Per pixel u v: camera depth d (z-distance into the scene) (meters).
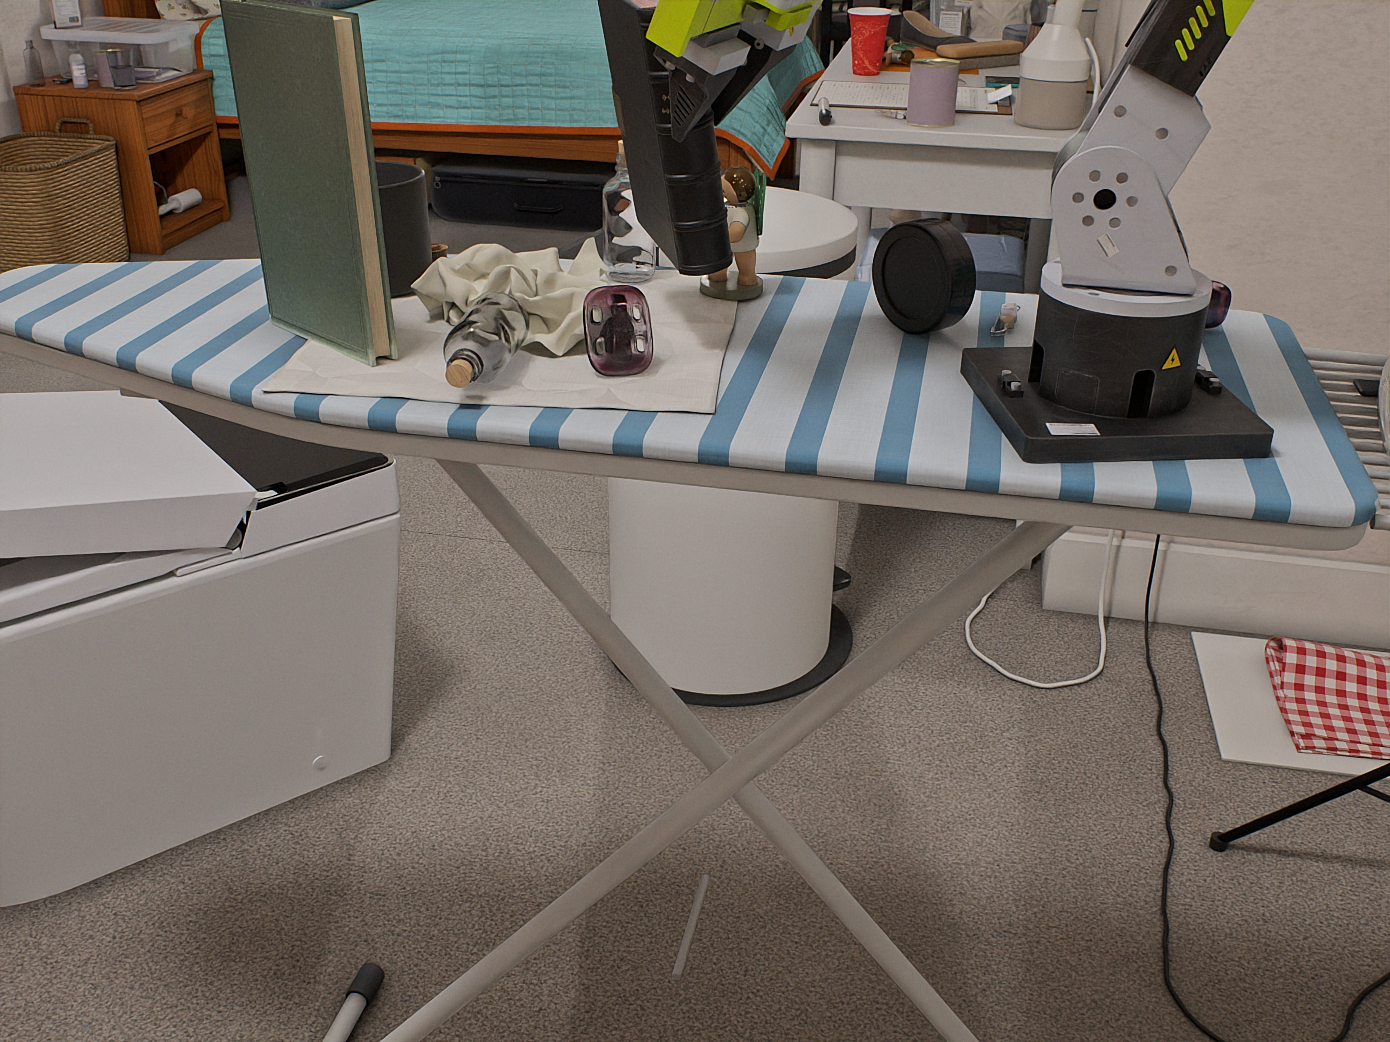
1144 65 0.702
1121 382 0.764
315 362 0.872
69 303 0.973
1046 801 1.837
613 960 1.573
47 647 1.481
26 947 1.580
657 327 0.939
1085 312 0.756
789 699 2.040
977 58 2.559
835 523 2.023
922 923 1.632
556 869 1.707
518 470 2.731
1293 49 1.843
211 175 4.265
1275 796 1.852
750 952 1.587
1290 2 1.818
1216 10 0.682
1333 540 0.725
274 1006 1.507
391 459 1.668
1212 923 1.638
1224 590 2.199
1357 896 1.683
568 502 2.609
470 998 1.181
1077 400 0.778
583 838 1.759
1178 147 0.718
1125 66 0.748
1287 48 1.844
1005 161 2.102
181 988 1.528
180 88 3.993
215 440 1.706
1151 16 0.741
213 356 0.884
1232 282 1.997
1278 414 0.821
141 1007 1.503
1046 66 2.043
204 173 4.266
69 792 1.594
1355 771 1.895
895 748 1.937
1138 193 0.729
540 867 1.710
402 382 0.844
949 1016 1.202
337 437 0.827
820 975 1.557
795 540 1.931
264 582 1.617
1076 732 1.976
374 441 0.821
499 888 1.676
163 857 1.717
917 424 0.800
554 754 1.914
